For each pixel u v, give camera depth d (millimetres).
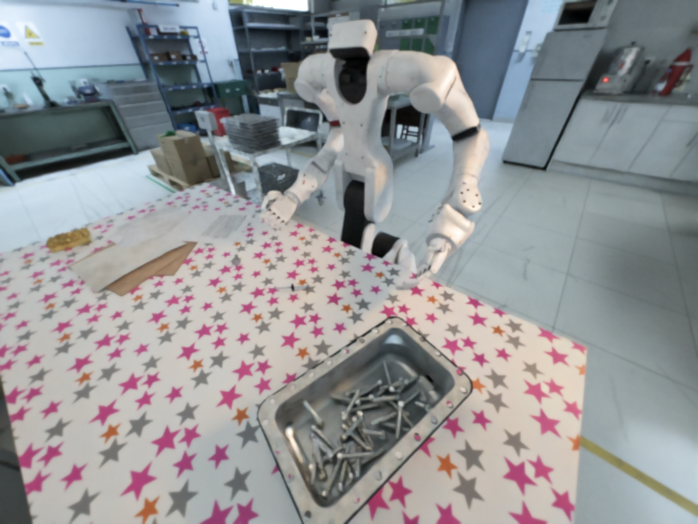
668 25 2626
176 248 894
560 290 1750
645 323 1528
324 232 2389
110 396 512
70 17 3759
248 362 561
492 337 593
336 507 320
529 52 4860
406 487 394
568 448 427
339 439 437
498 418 464
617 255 2021
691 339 1439
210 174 3129
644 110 2638
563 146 3163
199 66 5158
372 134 893
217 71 5428
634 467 1013
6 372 558
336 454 428
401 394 499
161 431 462
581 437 1095
